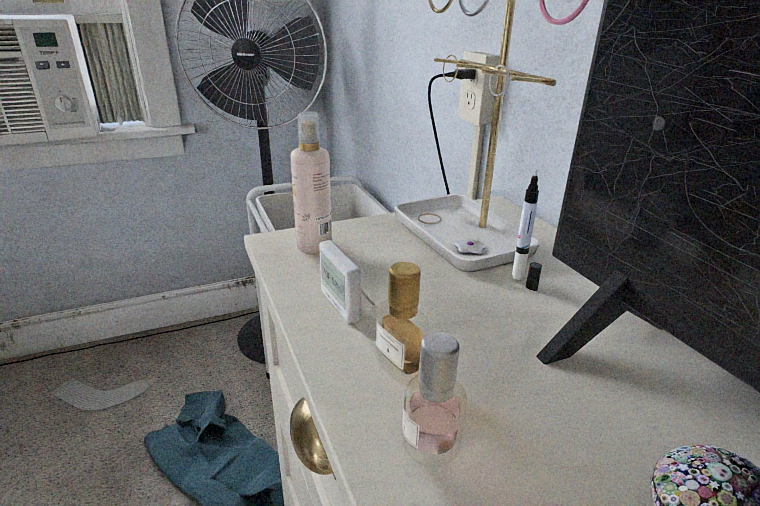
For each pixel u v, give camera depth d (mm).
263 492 1265
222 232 1853
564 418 420
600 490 361
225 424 1424
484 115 873
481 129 912
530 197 564
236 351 1791
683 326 423
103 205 1655
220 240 1864
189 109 1624
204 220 1807
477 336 517
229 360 1748
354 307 522
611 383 458
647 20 405
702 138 380
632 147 438
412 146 1201
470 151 971
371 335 516
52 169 1553
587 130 481
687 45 378
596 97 465
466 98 892
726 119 361
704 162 381
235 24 1336
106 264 1744
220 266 1911
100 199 1643
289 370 663
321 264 560
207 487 1241
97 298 1785
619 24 429
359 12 1360
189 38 1536
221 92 1387
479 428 409
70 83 1388
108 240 1710
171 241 1795
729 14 348
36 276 1674
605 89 454
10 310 1691
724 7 350
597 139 472
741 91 349
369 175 1501
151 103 1559
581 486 364
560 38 709
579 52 682
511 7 593
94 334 1823
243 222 1867
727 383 461
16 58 1342
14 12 1394
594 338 516
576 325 477
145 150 1614
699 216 392
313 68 1365
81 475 1337
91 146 1551
